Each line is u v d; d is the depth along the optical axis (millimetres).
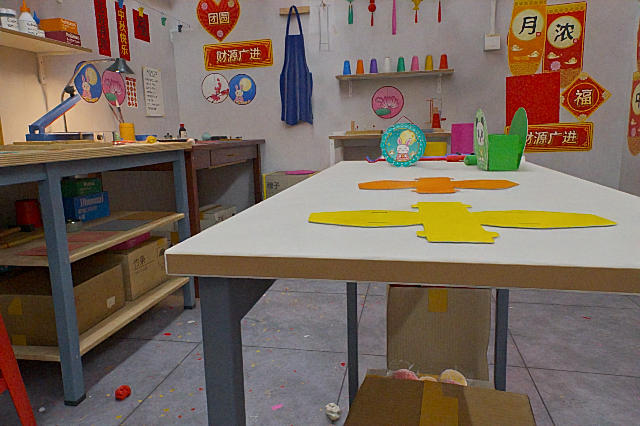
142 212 2107
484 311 1198
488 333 1208
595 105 2748
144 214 2054
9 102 1925
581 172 2828
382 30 2914
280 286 2429
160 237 2055
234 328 366
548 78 2771
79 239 1615
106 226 1813
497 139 793
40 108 2078
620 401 1380
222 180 3306
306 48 3028
